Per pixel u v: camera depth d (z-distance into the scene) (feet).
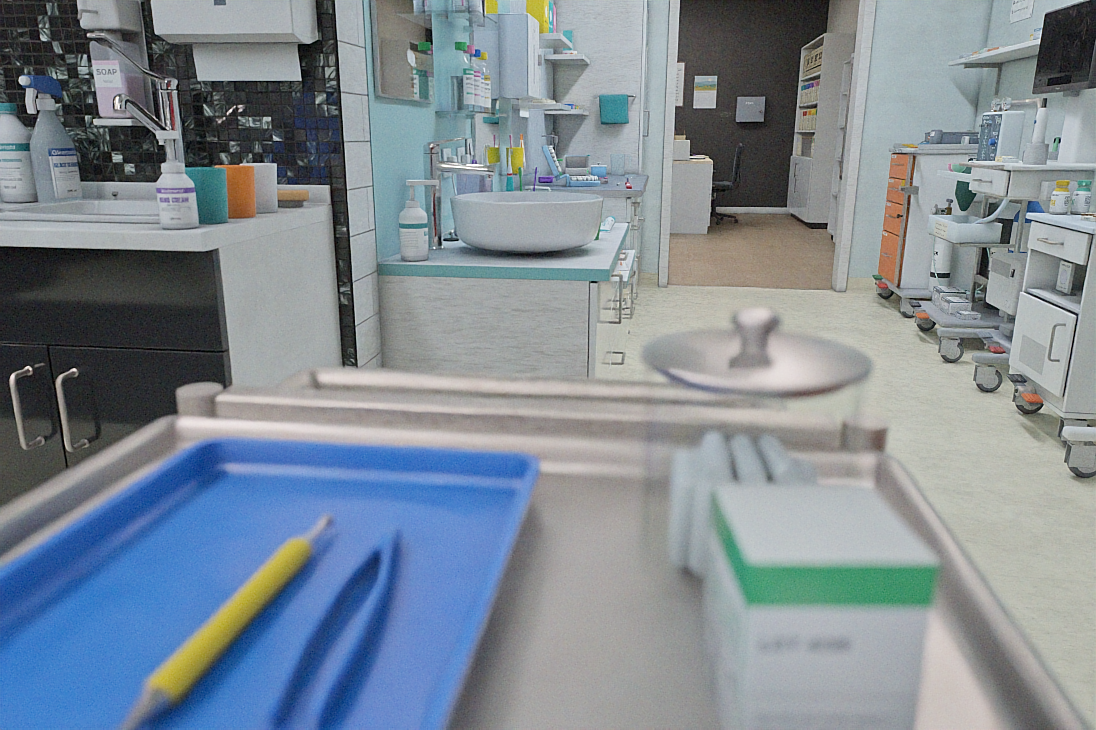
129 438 1.513
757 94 34.704
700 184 28.283
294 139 5.851
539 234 6.632
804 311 16.291
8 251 4.556
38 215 4.711
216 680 0.936
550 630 1.041
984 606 0.992
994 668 0.938
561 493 1.435
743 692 0.782
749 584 0.752
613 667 0.970
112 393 4.701
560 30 15.823
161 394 4.660
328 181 5.895
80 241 4.375
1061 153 11.157
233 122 5.878
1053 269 9.991
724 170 35.678
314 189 5.869
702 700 0.915
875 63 16.999
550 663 0.977
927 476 8.491
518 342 6.583
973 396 11.066
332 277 5.988
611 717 0.888
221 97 5.844
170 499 1.379
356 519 1.322
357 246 6.145
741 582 0.772
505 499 1.394
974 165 11.164
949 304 13.527
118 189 6.072
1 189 5.827
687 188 28.376
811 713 0.788
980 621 0.981
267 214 5.190
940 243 15.278
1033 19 14.542
